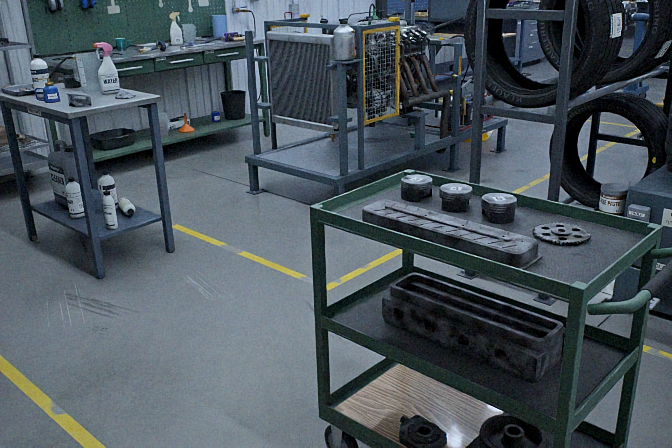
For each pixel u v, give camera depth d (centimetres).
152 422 242.4
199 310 320.0
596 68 282.9
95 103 338.9
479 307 189.4
